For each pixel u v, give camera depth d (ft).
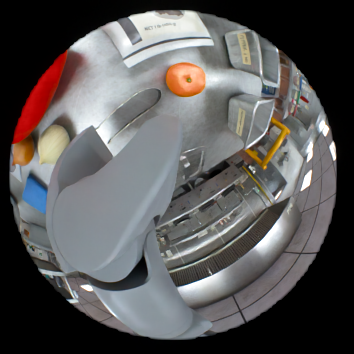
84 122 0.325
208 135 0.858
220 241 6.201
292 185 5.275
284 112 1.272
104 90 0.266
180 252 6.576
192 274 4.498
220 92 0.514
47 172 0.283
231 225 6.621
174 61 0.268
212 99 0.556
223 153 1.252
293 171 5.807
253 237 4.597
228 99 0.584
